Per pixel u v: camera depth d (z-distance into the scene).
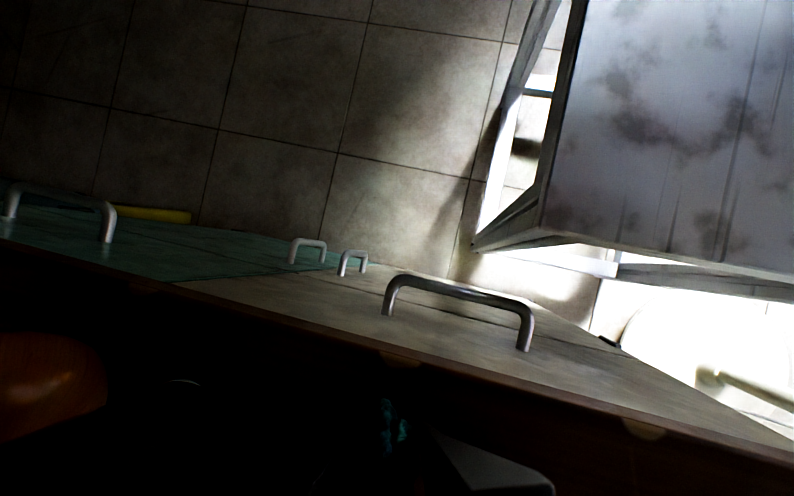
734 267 0.197
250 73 1.023
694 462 0.144
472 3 0.940
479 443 0.156
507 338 0.285
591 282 0.885
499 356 0.220
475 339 0.253
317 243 0.520
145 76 1.069
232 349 0.173
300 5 1.007
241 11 1.031
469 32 0.940
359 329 0.207
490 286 0.918
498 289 0.915
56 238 0.269
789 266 0.186
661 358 0.815
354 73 0.980
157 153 1.058
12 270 0.191
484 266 0.921
